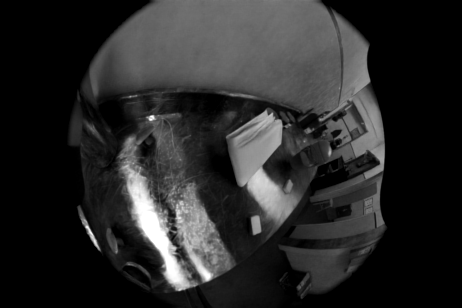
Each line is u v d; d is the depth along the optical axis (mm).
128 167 145
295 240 951
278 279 739
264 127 281
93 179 74
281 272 832
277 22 105
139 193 141
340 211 1853
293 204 340
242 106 355
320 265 483
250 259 827
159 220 141
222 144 292
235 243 190
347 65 238
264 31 130
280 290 583
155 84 162
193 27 90
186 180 206
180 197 184
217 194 228
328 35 106
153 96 163
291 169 419
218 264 145
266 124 292
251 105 369
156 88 164
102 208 69
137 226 108
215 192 227
